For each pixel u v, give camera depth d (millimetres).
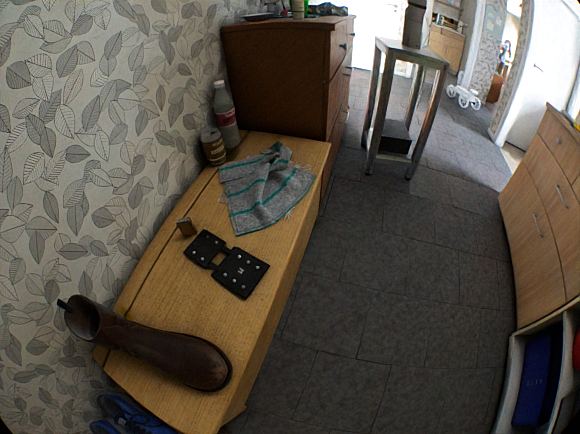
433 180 1257
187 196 636
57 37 147
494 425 302
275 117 778
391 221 1084
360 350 722
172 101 506
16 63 91
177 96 516
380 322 784
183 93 533
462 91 1992
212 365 314
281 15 674
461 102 2132
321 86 633
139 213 498
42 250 236
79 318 259
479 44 1615
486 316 697
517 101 1122
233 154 743
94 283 372
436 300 804
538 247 584
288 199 603
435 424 445
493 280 801
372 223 1085
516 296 699
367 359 695
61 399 182
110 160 378
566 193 412
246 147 765
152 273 482
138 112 414
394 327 762
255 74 666
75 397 231
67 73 208
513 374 410
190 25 443
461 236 989
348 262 965
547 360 267
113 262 430
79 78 239
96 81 279
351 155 1415
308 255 999
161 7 329
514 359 456
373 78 1087
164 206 586
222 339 391
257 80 682
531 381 292
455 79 2817
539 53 704
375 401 579
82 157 306
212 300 444
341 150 1451
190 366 307
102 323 237
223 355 348
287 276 690
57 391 182
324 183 1021
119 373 313
